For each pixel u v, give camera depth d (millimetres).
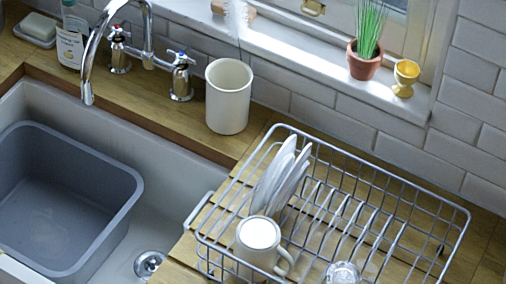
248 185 1796
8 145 2138
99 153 2049
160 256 2029
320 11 1739
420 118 1617
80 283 1967
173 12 1887
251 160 1677
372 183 1649
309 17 1790
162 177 2018
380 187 1741
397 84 1655
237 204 1767
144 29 1897
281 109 1897
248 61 1872
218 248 1561
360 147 1806
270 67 1835
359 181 1758
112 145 2063
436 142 1655
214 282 1670
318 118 1838
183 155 1918
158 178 2030
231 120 1845
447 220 1665
